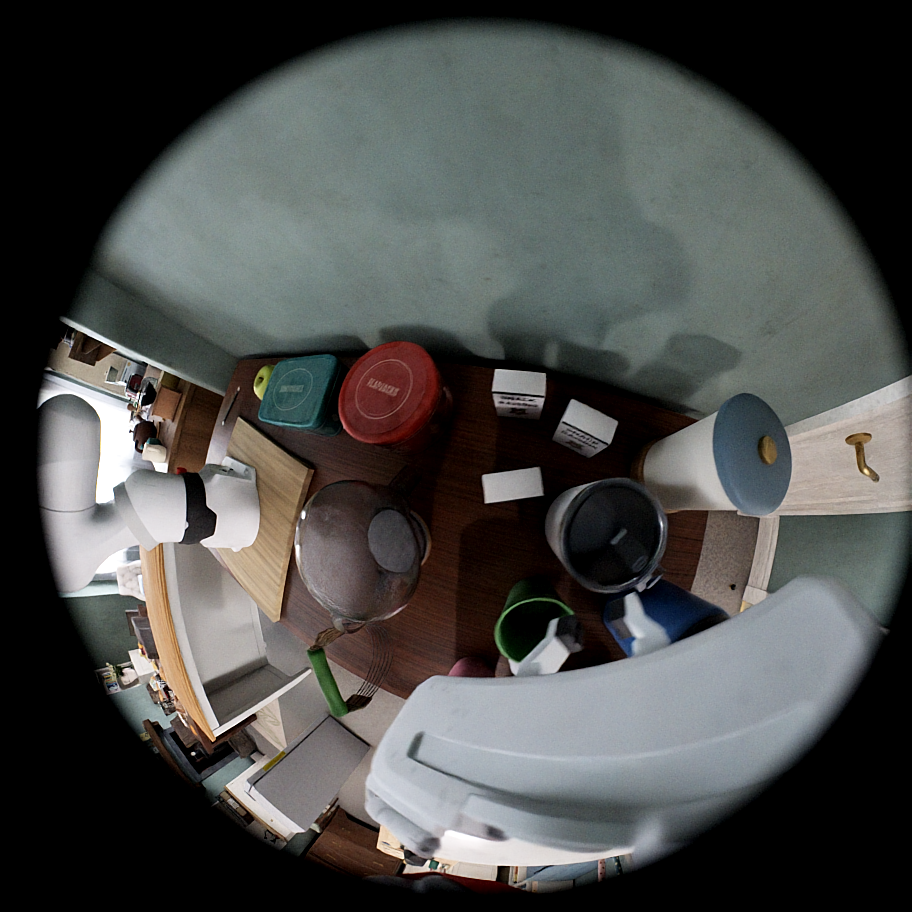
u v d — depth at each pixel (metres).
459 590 0.276
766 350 0.125
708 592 0.873
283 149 0.051
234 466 0.348
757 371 0.153
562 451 0.290
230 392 0.437
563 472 0.285
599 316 0.199
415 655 0.264
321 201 0.106
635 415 0.283
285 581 0.312
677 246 0.096
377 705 0.998
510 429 0.304
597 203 0.093
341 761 0.672
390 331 0.315
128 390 0.446
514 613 0.251
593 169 0.071
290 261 0.171
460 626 0.266
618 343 0.226
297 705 1.036
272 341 0.382
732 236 0.065
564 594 0.257
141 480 0.129
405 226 0.140
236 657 0.749
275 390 0.310
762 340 0.119
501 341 0.292
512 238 0.141
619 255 0.126
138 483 0.123
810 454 0.207
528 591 0.207
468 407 0.317
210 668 0.544
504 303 0.221
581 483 0.279
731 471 0.108
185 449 0.536
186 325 0.292
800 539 0.549
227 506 0.266
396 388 0.250
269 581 0.299
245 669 0.769
